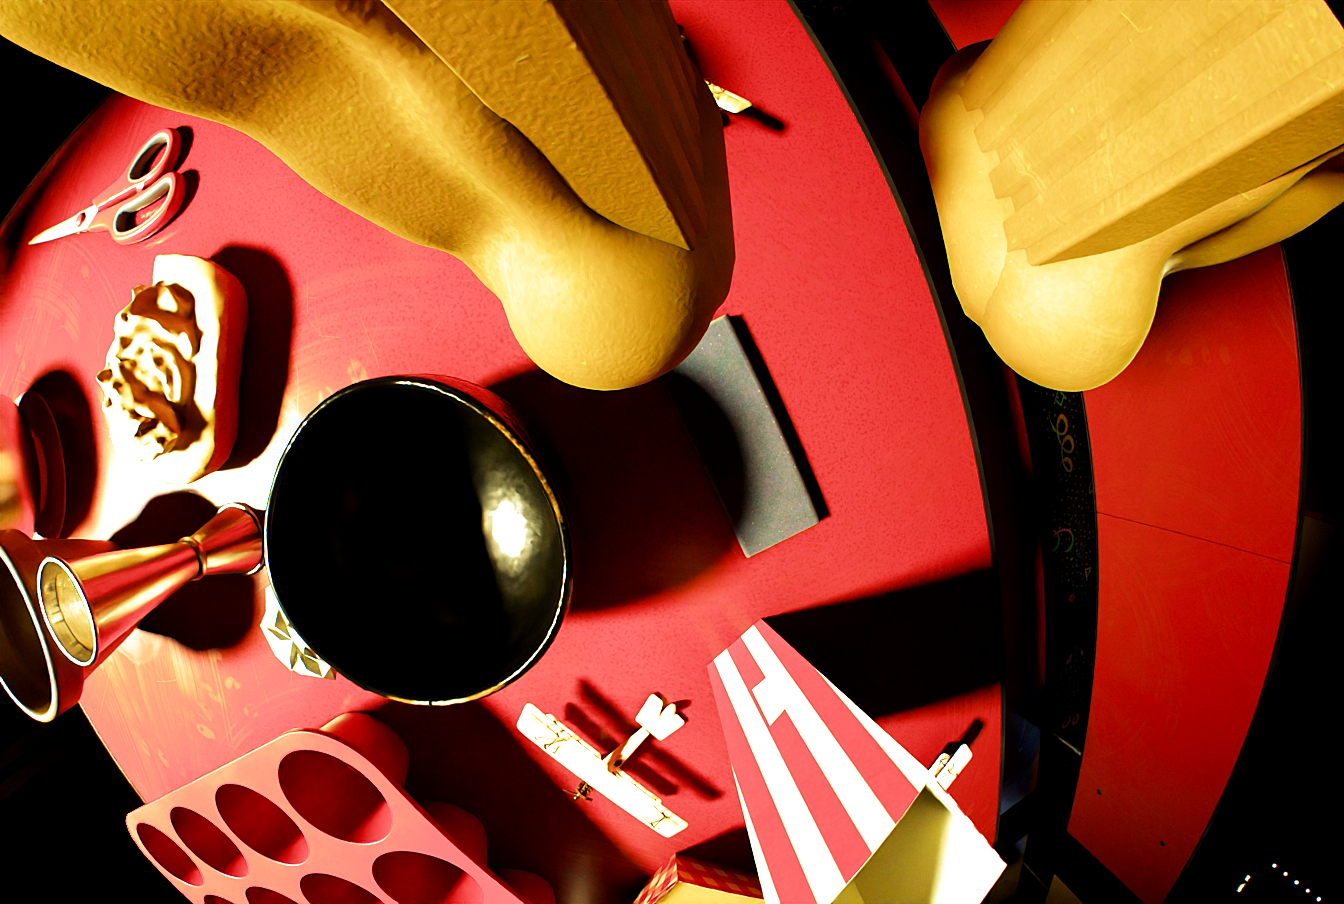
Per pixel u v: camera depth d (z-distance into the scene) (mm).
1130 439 375
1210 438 268
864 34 453
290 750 179
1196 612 316
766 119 205
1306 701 539
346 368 204
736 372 217
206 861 189
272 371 199
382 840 193
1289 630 644
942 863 140
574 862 266
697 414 222
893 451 241
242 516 202
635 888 276
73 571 91
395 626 190
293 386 202
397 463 196
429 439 195
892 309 229
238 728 227
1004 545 597
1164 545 356
